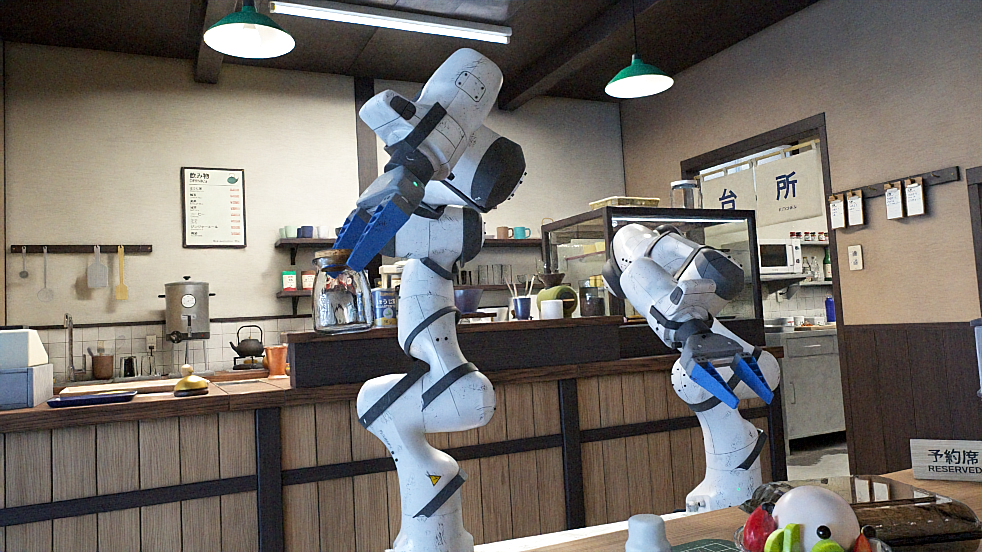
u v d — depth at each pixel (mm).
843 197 3527
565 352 2270
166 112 3918
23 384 1728
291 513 1908
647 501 2400
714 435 1492
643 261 1277
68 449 1704
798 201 3891
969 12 3010
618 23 3567
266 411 1889
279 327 4062
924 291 3209
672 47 4216
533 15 3666
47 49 3699
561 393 2280
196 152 3966
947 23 3094
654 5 3328
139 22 3496
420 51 4064
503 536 2165
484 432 2168
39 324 3576
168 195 3885
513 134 4844
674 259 1435
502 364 2171
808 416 4982
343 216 4290
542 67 4259
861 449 3506
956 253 3078
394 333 2024
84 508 1699
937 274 3154
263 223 4086
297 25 3629
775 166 4029
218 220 3972
